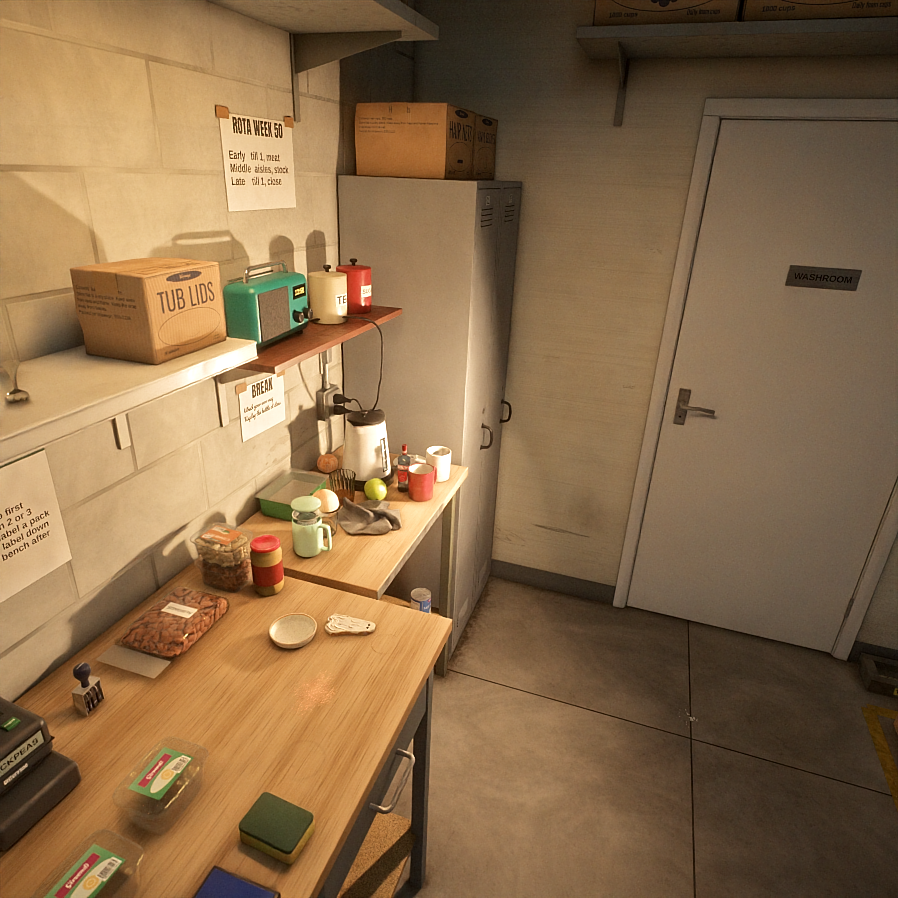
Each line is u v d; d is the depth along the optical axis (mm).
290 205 1705
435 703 2316
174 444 1434
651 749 2164
